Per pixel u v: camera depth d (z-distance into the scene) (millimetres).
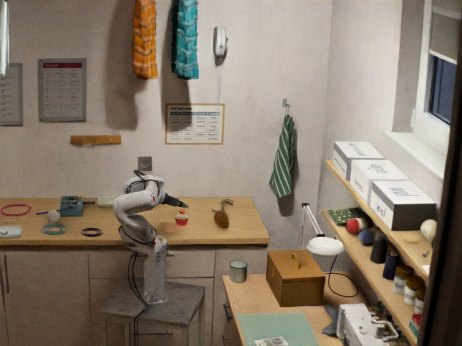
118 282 3630
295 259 3402
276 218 4270
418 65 2988
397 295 2636
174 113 3985
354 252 3005
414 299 2539
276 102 4050
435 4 2769
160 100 3959
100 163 4024
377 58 3223
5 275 3538
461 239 964
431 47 2847
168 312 3190
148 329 3737
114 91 3908
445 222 1000
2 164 3947
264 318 3153
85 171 4026
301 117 4096
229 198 4161
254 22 3891
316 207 4282
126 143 4008
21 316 3620
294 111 4080
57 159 3983
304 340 2981
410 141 2935
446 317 1004
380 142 3208
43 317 3638
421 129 2944
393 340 2828
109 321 3693
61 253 3540
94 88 3888
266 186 4198
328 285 3485
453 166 974
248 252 3672
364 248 3048
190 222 3791
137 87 3919
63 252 3540
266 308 3246
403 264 2901
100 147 3995
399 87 3008
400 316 2481
